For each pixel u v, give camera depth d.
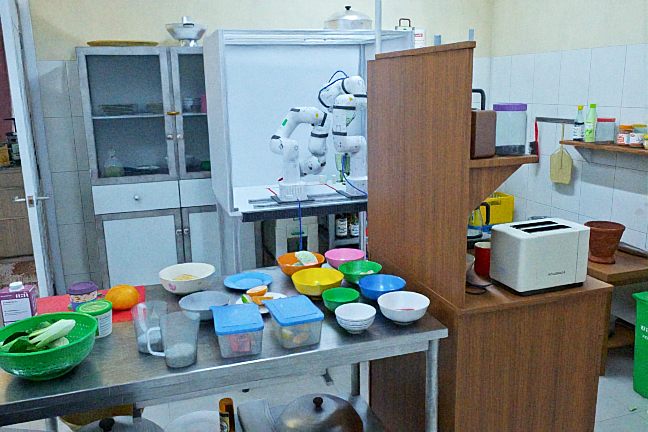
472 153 1.532
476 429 1.702
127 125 3.472
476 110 1.523
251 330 1.424
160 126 3.533
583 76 3.344
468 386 1.659
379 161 2.035
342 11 3.486
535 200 3.856
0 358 1.290
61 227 3.507
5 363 1.288
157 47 3.052
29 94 3.305
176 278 1.896
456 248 1.575
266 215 2.588
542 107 3.707
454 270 1.596
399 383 2.055
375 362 2.267
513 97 3.984
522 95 3.889
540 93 3.713
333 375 2.926
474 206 1.549
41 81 3.310
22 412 1.291
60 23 3.280
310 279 1.907
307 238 3.600
